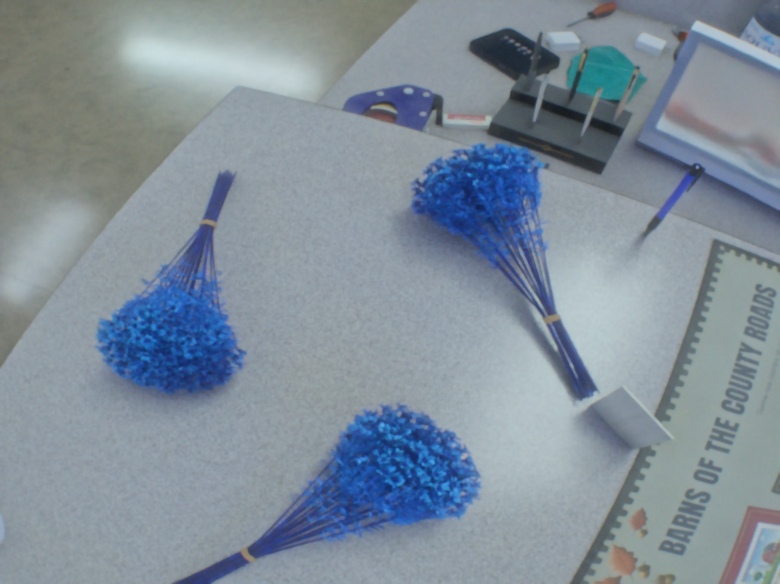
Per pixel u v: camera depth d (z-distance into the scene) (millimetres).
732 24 906
